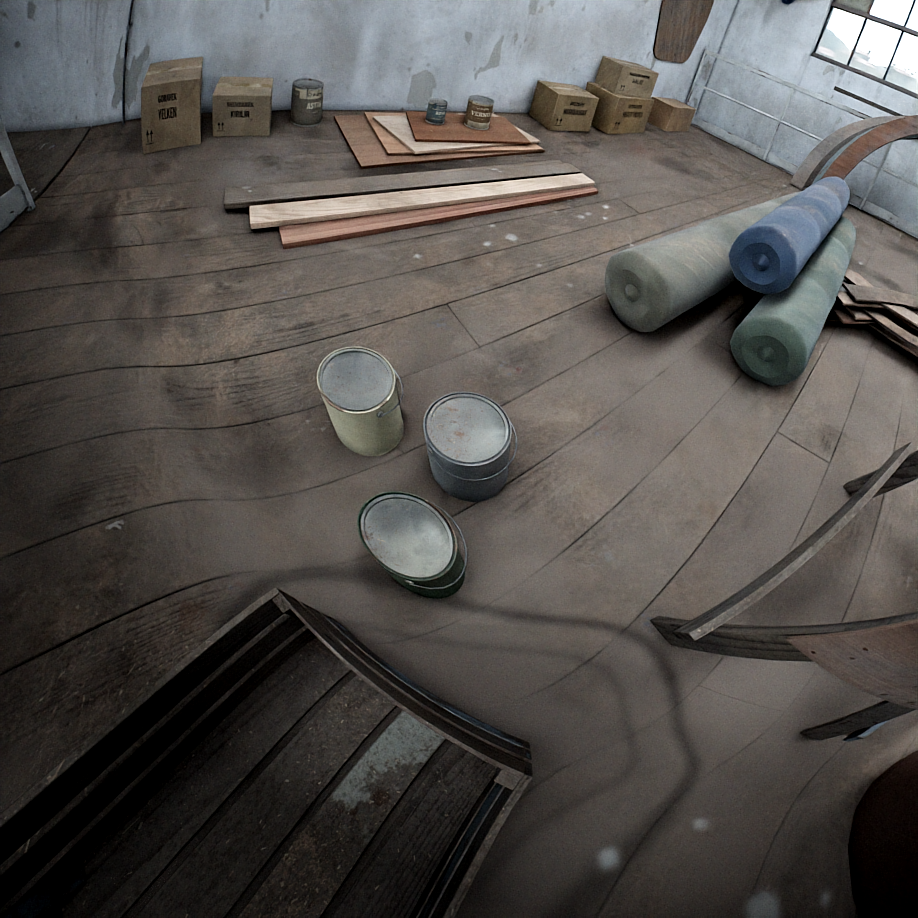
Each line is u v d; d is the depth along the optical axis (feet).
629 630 1.334
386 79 6.311
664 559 1.938
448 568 1.032
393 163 5.009
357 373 1.787
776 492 2.749
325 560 0.648
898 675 0.469
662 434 3.020
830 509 2.663
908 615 0.662
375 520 1.038
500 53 8.344
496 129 7.434
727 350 4.406
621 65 10.387
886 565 2.128
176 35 2.042
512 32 8.368
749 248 4.255
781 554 2.166
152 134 1.498
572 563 1.696
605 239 5.748
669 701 0.789
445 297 3.421
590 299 4.393
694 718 0.633
